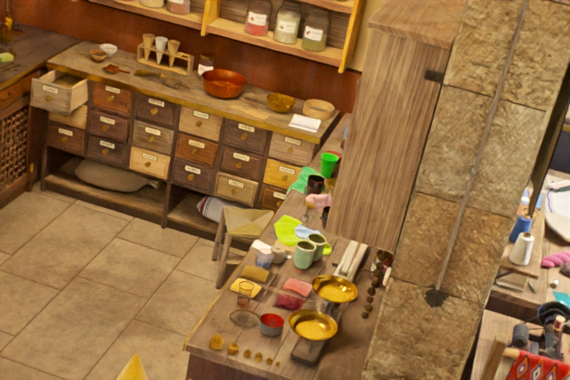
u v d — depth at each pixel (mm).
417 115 2564
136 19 5404
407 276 2745
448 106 2489
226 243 4857
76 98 5081
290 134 4914
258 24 5005
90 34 5531
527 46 2360
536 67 2376
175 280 4987
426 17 2615
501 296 3821
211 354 3127
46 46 5347
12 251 4951
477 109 2469
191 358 3159
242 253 5354
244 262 3661
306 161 4975
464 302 2728
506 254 3056
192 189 5261
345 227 2776
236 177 5139
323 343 3228
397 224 2723
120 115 5517
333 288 3383
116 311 4648
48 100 4978
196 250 5293
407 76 2525
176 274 5040
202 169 5183
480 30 2377
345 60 4923
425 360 2848
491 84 2429
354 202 2733
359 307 3523
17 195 5447
